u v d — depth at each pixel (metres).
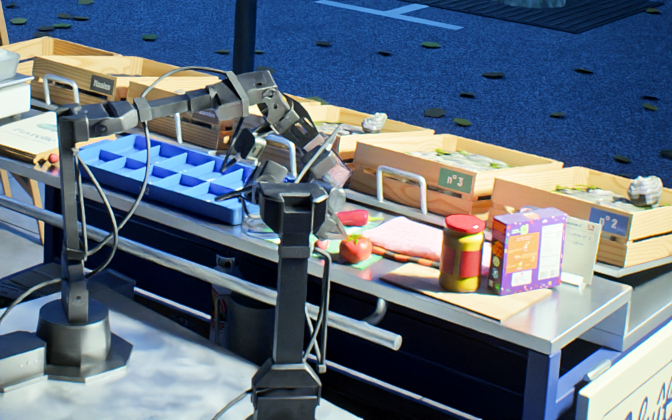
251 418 2.208
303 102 3.478
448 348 3.351
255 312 3.399
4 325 2.688
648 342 2.552
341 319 2.492
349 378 3.506
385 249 2.637
